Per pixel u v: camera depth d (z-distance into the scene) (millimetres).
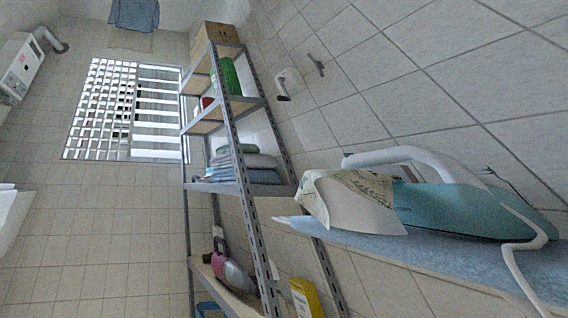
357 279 548
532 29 344
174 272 1234
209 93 1753
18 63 1462
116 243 1265
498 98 368
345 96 632
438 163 318
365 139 566
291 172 772
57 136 1595
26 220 1252
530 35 345
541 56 333
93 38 2346
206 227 1409
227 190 809
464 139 400
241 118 1182
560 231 304
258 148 918
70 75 1971
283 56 922
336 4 696
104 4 2337
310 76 766
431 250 240
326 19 727
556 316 300
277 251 828
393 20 534
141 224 1349
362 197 322
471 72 401
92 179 1458
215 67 1066
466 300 377
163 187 1514
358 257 552
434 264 235
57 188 1384
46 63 2004
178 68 2370
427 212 306
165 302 1148
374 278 513
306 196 398
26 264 1137
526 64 345
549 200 314
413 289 445
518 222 255
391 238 278
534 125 333
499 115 365
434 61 452
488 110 377
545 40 332
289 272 761
